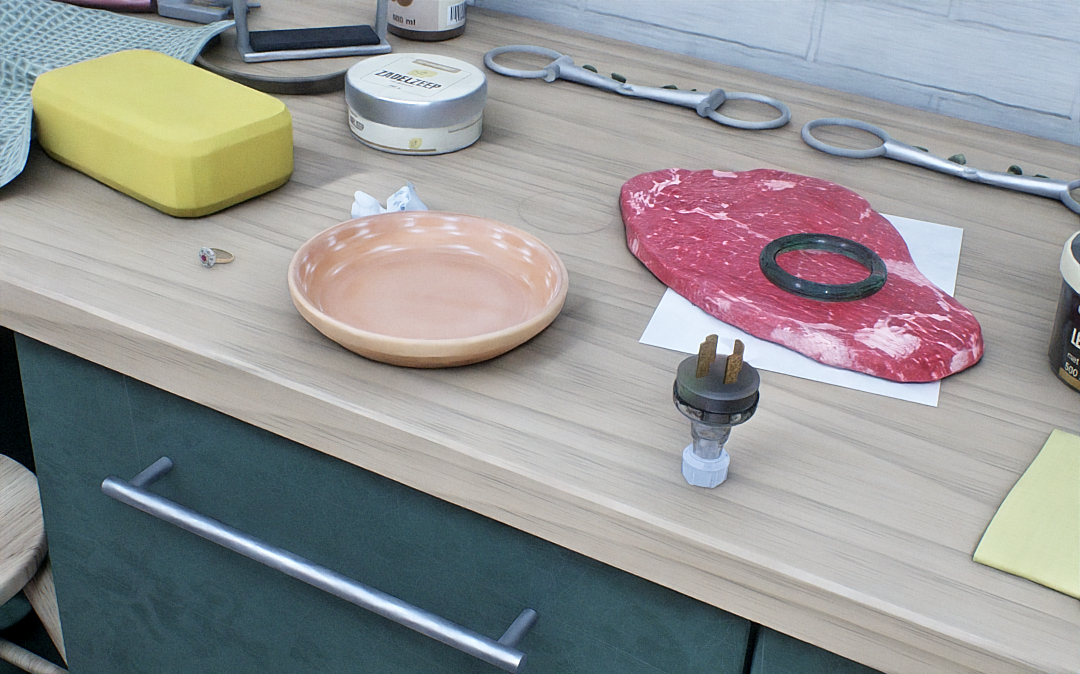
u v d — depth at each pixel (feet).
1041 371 2.596
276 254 2.806
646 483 2.218
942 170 3.347
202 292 2.655
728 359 2.088
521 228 2.977
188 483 2.777
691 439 2.332
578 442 2.304
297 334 2.544
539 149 3.352
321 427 2.414
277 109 2.980
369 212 2.891
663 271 2.768
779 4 3.856
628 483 2.215
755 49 3.949
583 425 2.348
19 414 6.186
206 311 2.595
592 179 3.220
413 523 2.507
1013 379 2.565
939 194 3.270
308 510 2.634
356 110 3.264
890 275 2.768
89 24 3.887
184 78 3.079
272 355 2.477
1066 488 2.249
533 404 2.394
